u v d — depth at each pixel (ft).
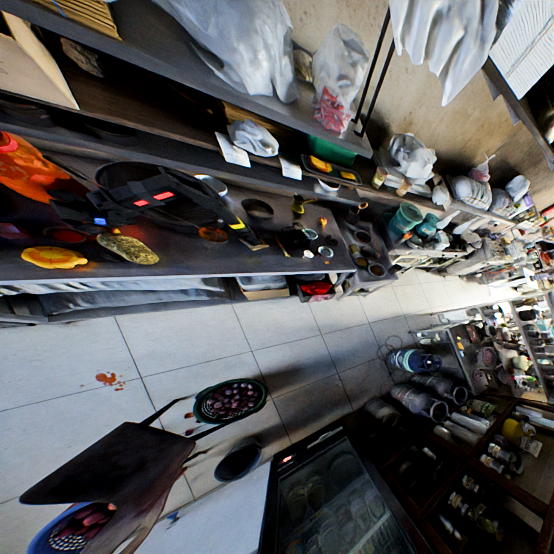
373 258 4.733
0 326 3.056
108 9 1.112
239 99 1.478
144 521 2.055
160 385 3.867
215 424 3.793
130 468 2.745
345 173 2.615
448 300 10.304
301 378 5.366
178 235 2.607
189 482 3.799
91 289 2.881
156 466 2.867
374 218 5.188
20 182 1.766
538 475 4.106
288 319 5.518
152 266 2.397
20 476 2.882
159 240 2.488
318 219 3.770
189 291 3.855
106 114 1.431
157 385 3.845
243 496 3.495
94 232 1.937
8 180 1.737
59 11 0.987
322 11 1.652
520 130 3.403
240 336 4.792
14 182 1.759
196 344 4.303
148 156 1.720
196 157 1.918
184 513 3.421
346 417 5.832
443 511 3.201
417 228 5.522
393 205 4.788
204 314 4.496
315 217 3.886
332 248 3.951
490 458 3.879
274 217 3.411
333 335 6.182
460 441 5.632
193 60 1.317
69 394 3.267
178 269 2.529
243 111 1.887
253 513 3.083
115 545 1.977
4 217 1.887
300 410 5.176
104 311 3.445
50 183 1.861
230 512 3.209
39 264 1.878
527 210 5.798
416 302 8.808
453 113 2.813
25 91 1.209
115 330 3.699
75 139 1.488
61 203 1.571
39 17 0.979
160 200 1.777
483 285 13.071
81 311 3.304
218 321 4.613
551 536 2.414
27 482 2.902
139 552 2.870
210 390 3.857
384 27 1.499
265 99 1.569
